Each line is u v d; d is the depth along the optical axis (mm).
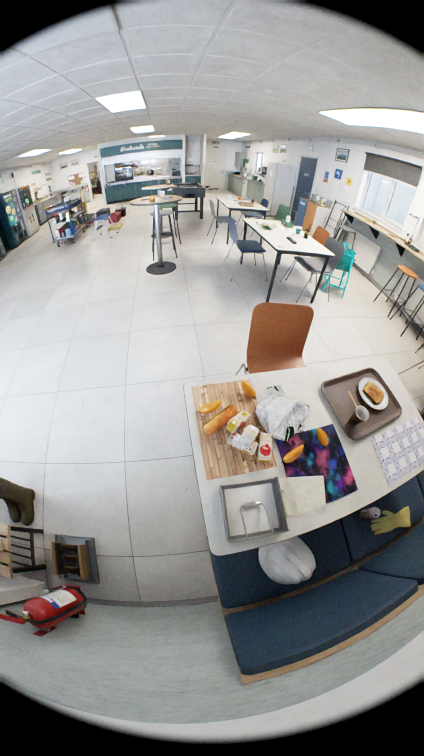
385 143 1752
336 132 2293
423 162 1356
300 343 1435
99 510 1178
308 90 993
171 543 1096
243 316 2429
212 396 928
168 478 1368
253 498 673
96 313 2398
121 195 6798
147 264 3173
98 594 801
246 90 1312
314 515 630
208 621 574
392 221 2556
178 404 1727
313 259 2628
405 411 895
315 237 2811
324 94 969
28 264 3522
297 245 2136
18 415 1530
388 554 593
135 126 3272
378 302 2956
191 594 883
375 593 366
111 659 239
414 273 2259
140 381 1842
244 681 161
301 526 608
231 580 672
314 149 3477
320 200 3964
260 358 1460
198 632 478
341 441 809
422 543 502
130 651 309
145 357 2007
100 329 2226
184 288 2740
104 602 737
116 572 928
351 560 696
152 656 295
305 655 214
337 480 704
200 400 913
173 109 2215
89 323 2286
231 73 893
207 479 716
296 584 644
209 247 3652
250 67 734
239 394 939
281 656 228
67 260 3433
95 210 6376
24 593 492
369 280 3434
